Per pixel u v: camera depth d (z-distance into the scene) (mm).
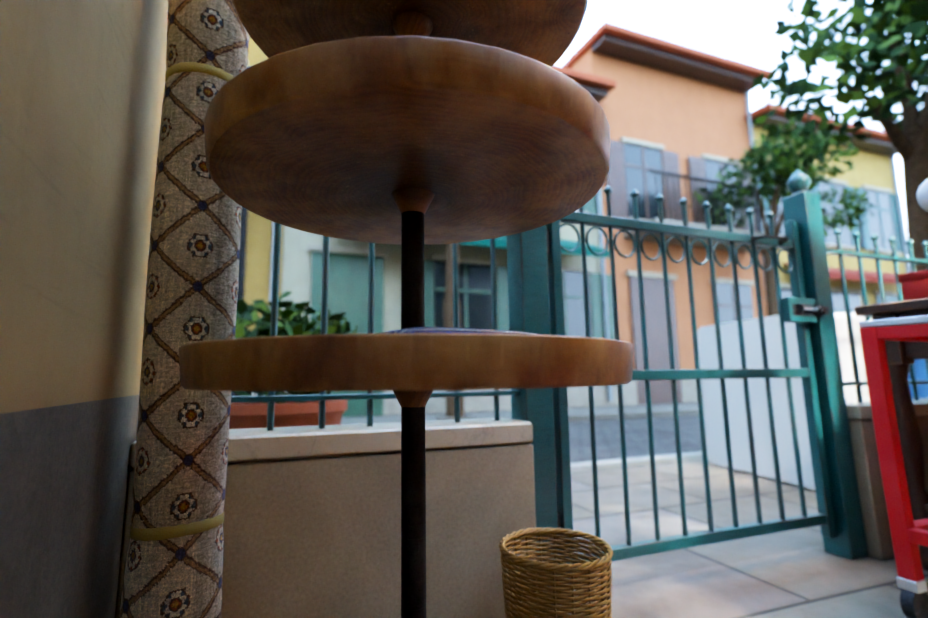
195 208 787
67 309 558
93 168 622
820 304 1624
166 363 747
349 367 371
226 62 852
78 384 601
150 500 720
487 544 1060
